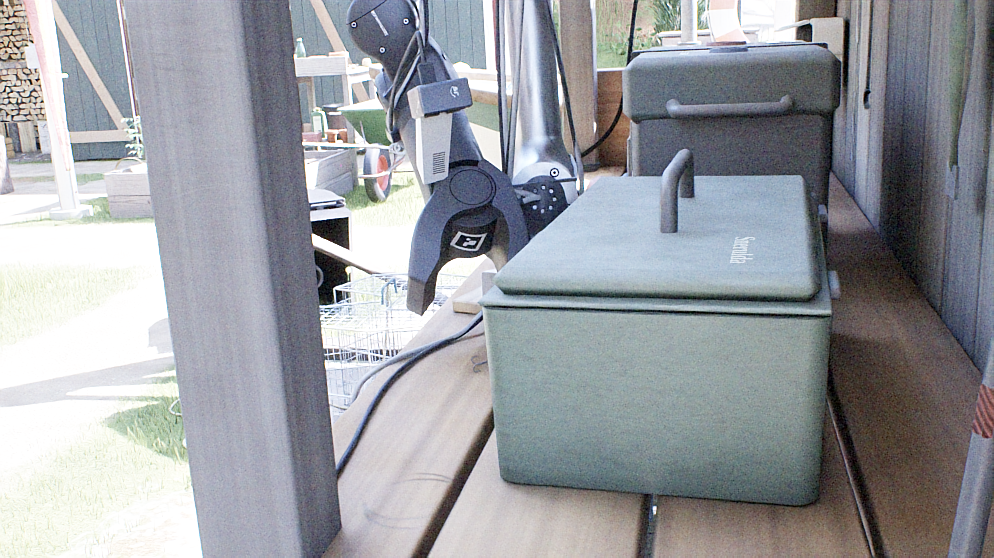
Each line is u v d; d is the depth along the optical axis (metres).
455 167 0.886
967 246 0.814
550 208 0.920
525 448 0.605
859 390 0.737
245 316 0.487
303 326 0.518
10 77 10.534
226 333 0.492
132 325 3.878
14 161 9.638
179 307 0.493
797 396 0.548
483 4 8.230
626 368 0.571
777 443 0.560
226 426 0.506
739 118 0.981
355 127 6.466
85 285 4.558
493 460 0.651
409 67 0.919
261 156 0.469
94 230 5.879
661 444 0.579
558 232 0.675
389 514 0.586
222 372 0.498
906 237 1.070
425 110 0.770
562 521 0.567
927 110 0.967
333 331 3.661
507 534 0.556
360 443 0.688
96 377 3.299
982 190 0.770
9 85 10.561
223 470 0.513
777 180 0.830
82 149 9.262
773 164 0.986
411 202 6.193
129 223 6.039
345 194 6.674
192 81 0.461
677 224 0.658
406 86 0.917
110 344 3.650
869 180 1.322
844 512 0.561
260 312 0.485
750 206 0.728
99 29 8.958
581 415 0.588
